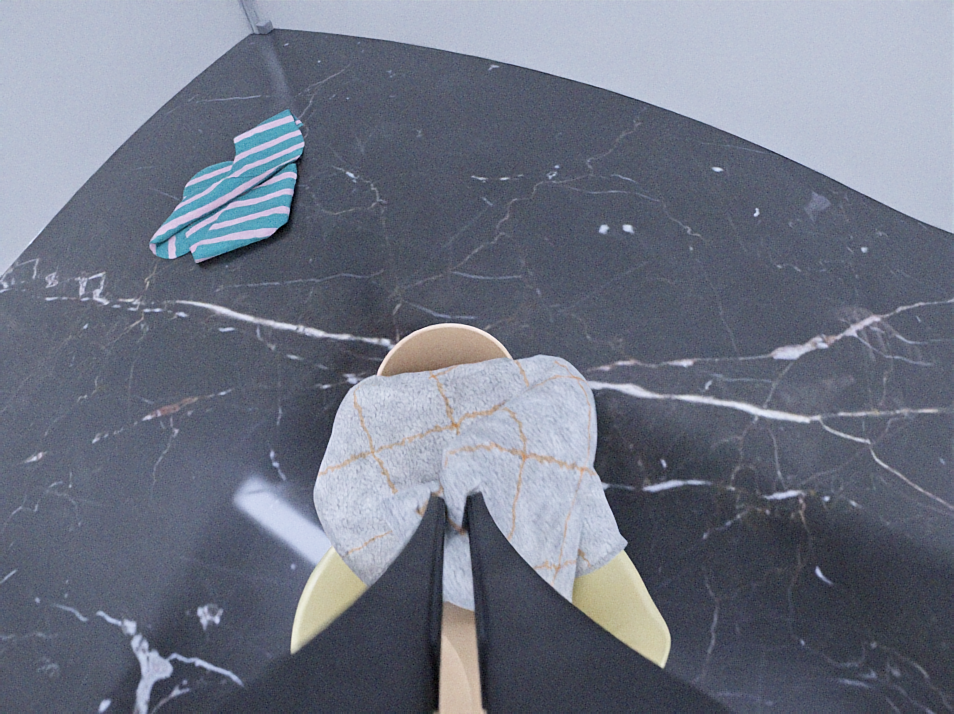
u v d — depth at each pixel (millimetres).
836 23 321
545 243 423
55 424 384
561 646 75
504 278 410
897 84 330
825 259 393
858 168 409
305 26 645
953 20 289
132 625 299
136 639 294
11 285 479
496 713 62
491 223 438
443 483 161
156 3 519
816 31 335
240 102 577
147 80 565
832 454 315
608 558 236
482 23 520
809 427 327
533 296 400
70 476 359
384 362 289
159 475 355
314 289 422
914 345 345
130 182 532
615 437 342
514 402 209
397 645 76
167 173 527
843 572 275
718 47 402
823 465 312
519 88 528
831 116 386
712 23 384
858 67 337
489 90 530
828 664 249
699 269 399
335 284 423
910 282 374
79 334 430
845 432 321
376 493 257
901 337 350
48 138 480
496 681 68
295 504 339
